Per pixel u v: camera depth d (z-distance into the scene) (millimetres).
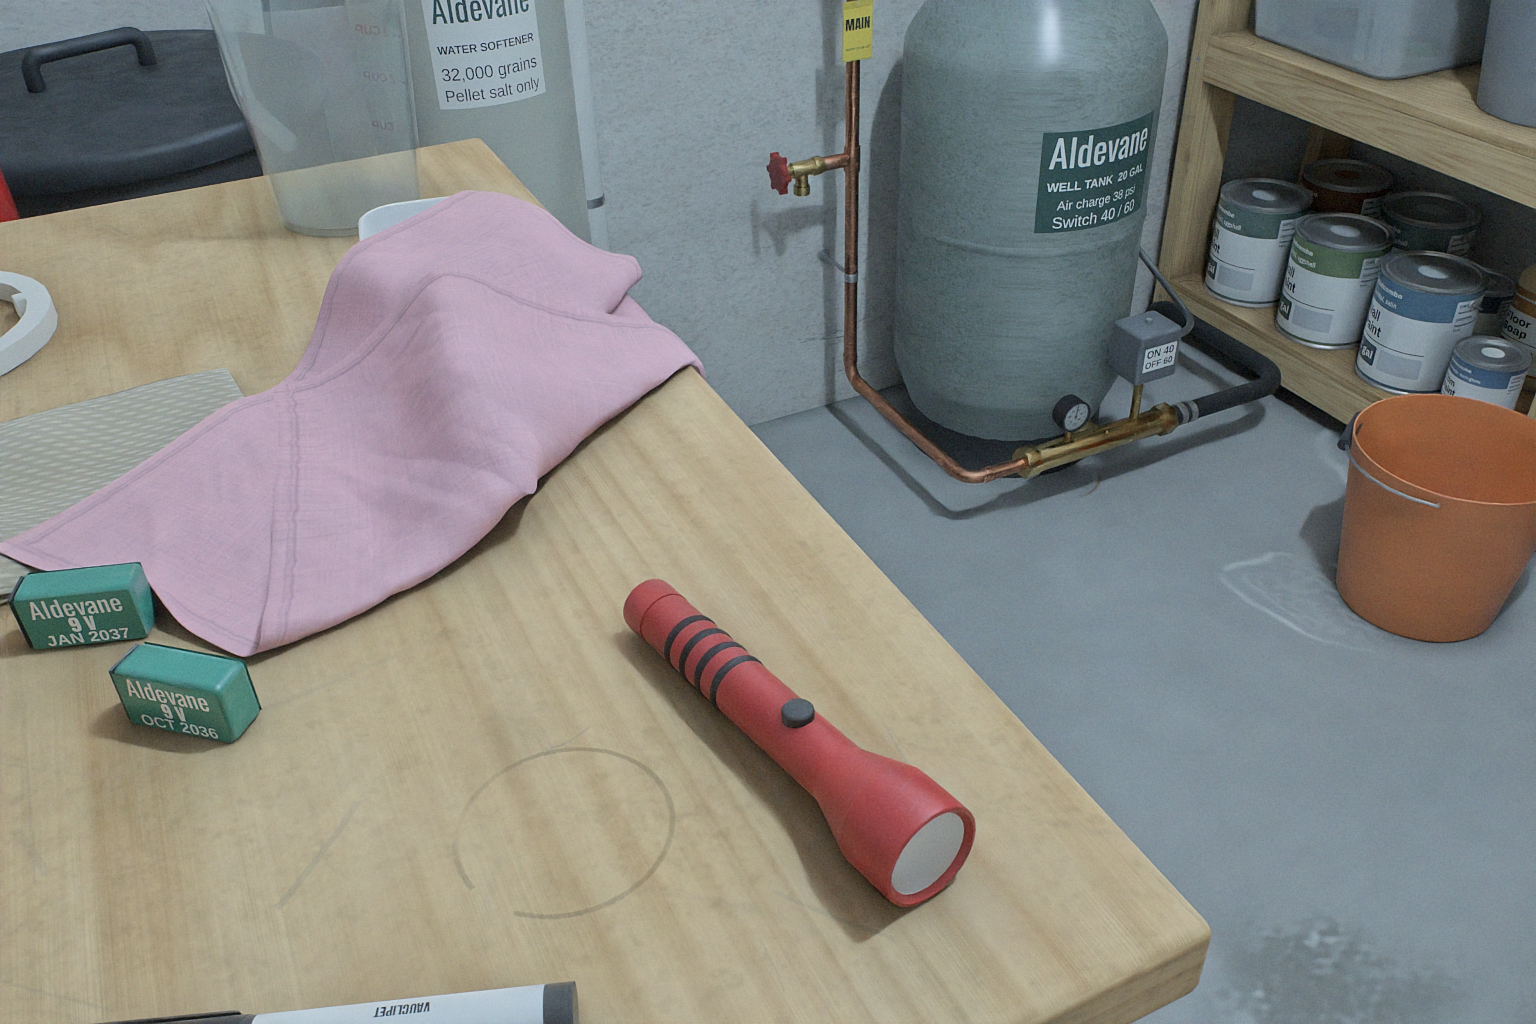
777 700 434
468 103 1528
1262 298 2405
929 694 472
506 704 473
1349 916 1458
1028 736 454
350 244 816
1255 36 2245
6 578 530
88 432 622
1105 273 1982
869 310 2335
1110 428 2066
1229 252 2388
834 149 2131
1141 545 2028
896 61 2098
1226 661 1806
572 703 472
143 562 539
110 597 494
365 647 501
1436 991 1378
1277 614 1885
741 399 2309
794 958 382
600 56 1877
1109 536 2049
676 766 446
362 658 495
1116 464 2215
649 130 1969
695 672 459
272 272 784
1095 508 2112
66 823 432
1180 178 2421
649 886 405
